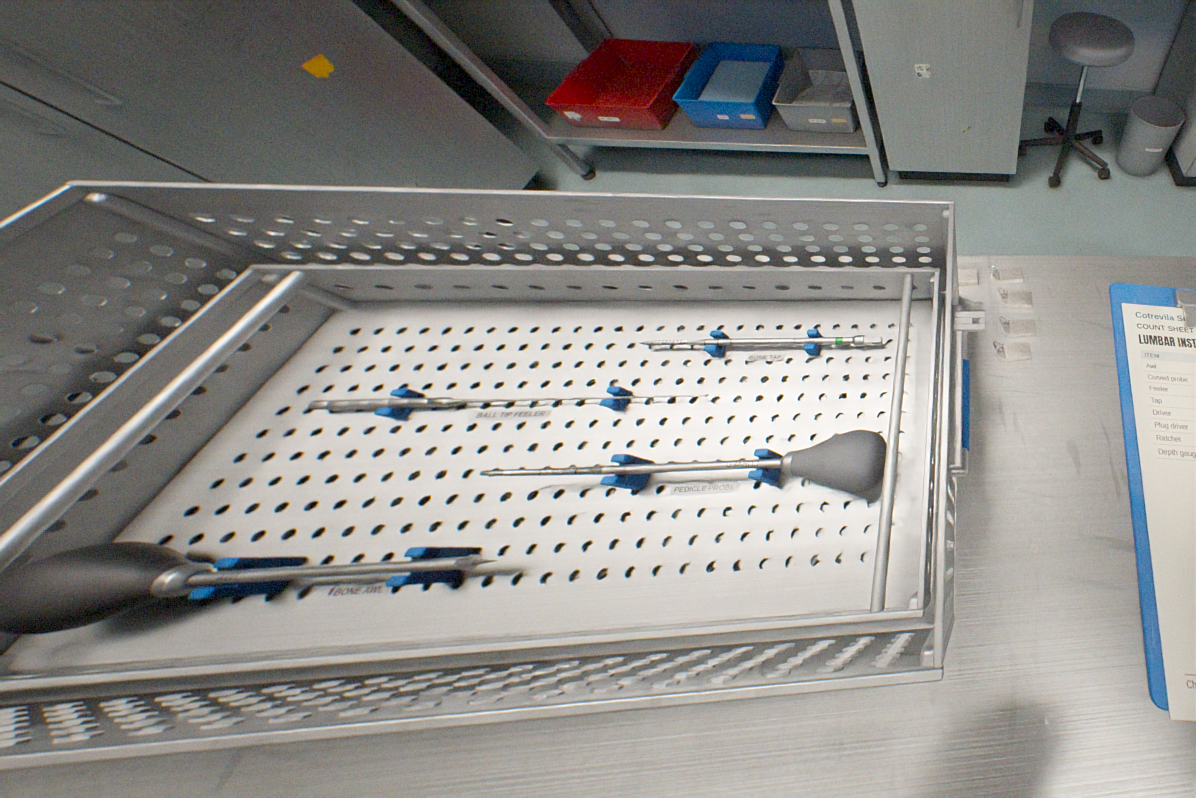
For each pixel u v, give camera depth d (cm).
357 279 29.9
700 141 150.8
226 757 20.1
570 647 22.9
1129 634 25.6
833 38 180.7
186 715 16.2
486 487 26.3
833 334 34.1
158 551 21.5
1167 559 27.5
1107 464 31.1
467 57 122.5
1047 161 192.3
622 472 25.3
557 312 33.1
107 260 24.0
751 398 30.7
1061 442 31.7
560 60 181.9
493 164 135.4
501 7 164.2
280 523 24.5
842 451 25.5
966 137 153.8
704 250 31.1
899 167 164.0
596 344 32.0
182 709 17.1
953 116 146.0
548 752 21.0
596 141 147.8
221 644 21.6
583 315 33.2
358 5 149.4
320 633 22.1
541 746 21.1
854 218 29.0
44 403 22.4
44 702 20.0
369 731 13.1
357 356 30.0
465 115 128.0
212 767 19.9
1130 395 33.8
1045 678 24.2
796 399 31.0
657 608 23.8
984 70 132.6
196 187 23.6
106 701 19.0
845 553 26.0
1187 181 188.1
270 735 12.9
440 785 20.2
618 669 18.9
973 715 23.1
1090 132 192.0
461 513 25.5
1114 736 23.1
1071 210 176.0
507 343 31.4
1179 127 173.0
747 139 153.6
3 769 12.1
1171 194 187.0
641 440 28.6
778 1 167.6
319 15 99.4
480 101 181.8
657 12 168.6
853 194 170.3
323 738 12.9
